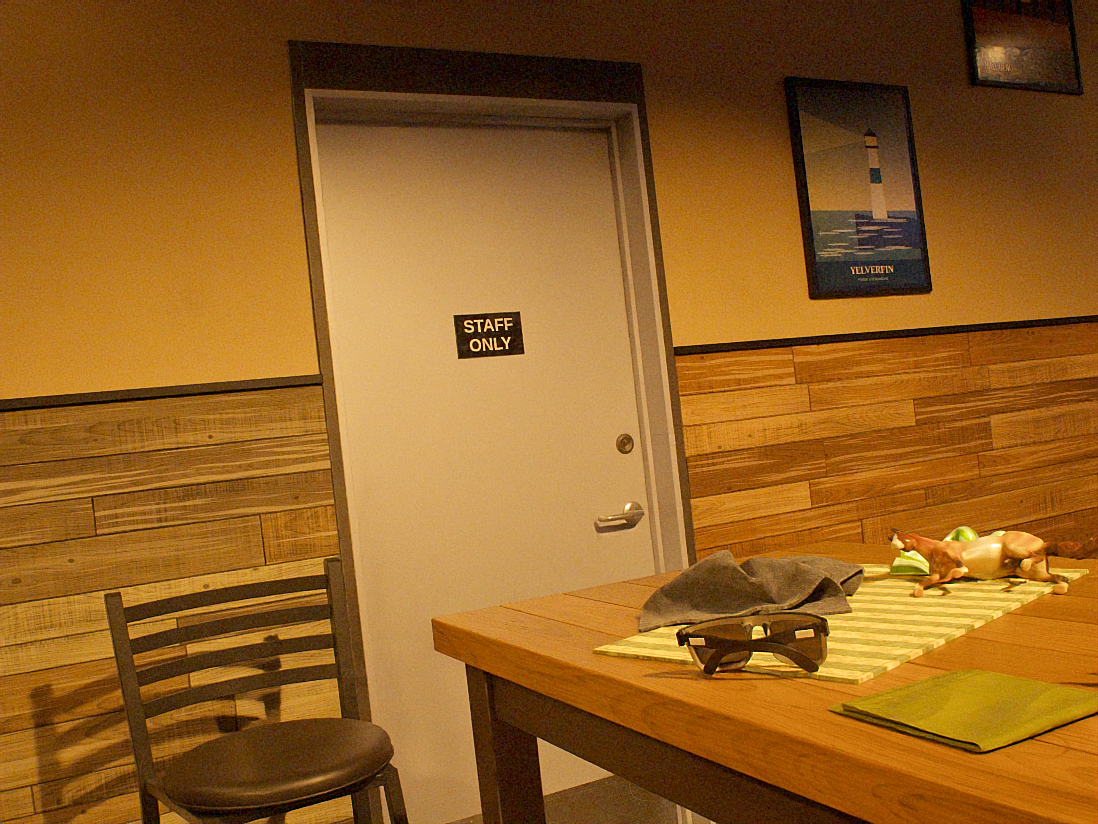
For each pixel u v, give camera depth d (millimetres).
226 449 2405
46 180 2273
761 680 911
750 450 3082
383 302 2730
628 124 2987
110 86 2344
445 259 2816
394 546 2706
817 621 895
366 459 2686
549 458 2923
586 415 2985
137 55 2375
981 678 821
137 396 2311
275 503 2451
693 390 3003
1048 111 3815
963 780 627
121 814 2255
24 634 2194
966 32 3624
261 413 2446
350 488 2534
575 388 2973
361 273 2708
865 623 1064
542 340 2935
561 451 2942
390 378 2727
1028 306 3696
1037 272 3730
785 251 3202
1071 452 3739
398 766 2676
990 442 3551
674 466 2959
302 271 2522
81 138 2311
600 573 2976
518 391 2892
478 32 2772
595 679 1011
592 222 3030
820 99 3279
